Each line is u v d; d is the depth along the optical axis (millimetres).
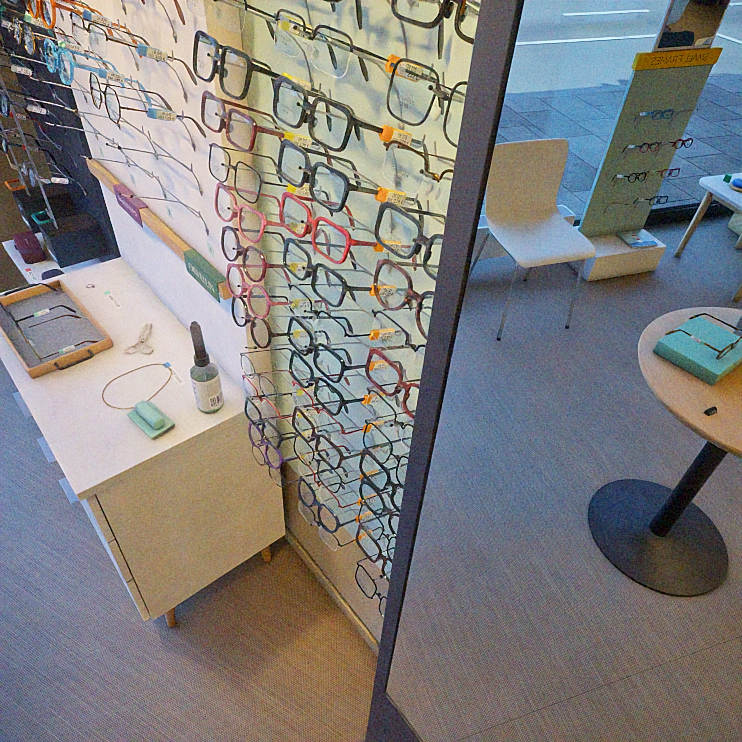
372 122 722
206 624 1753
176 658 1680
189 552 1534
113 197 1580
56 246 1788
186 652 1693
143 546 1396
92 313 1583
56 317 1511
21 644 1694
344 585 1713
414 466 559
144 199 1379
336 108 560
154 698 1604
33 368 1374
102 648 1693
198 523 1487
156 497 1327
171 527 1424
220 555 1640
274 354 1288
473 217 368
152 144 1176
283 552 1935
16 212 2480
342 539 1566
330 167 606
